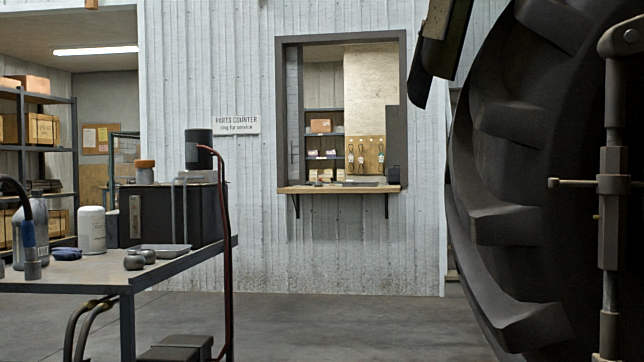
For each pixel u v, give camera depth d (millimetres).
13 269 1685
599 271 1502
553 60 1509
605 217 1269
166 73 5058
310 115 8357
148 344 3560
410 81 1560
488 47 1813
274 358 3265
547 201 1507
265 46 4909
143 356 2040
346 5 4790
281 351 3386
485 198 1604
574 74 1488
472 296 1716
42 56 7580
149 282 1536
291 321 4034
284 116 4940
